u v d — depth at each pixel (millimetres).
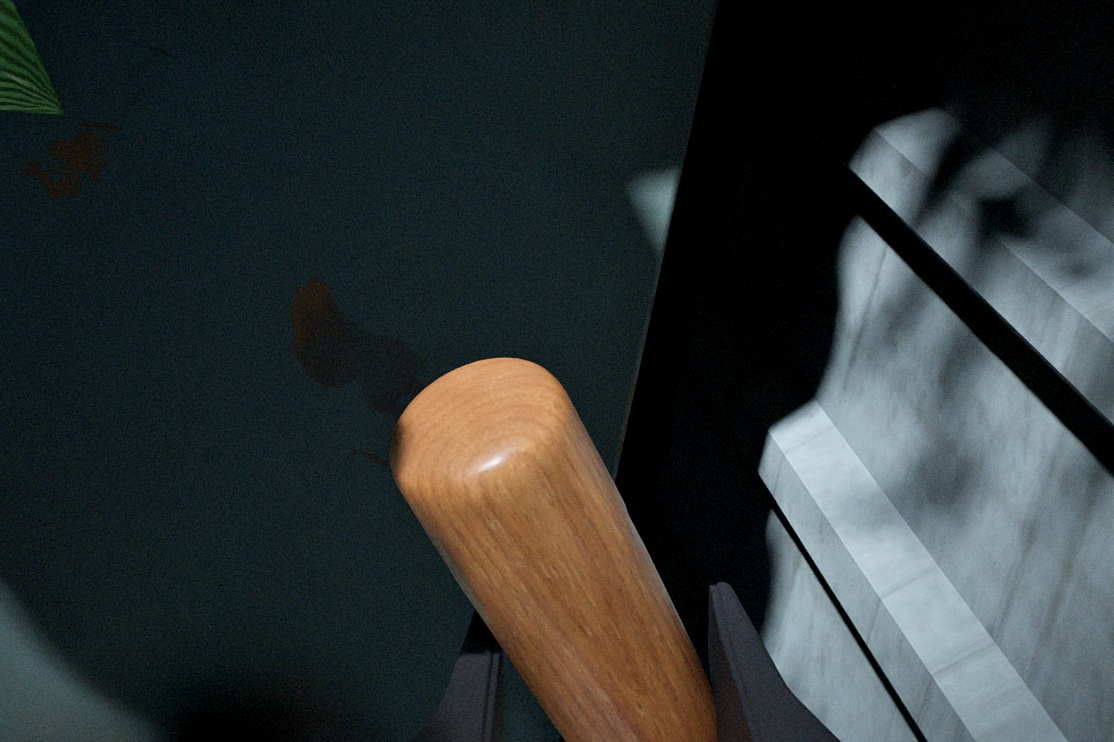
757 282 539
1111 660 349
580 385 399
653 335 628
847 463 464
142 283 368
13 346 369
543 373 228
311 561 405
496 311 387
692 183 601
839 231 485
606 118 373
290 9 351
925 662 397
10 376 371
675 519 594
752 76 555
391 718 427
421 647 420
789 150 522
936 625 404
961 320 416
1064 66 381
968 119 420
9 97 142
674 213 614
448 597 416
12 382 372
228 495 393
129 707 411
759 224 541
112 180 358
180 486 390
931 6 442
